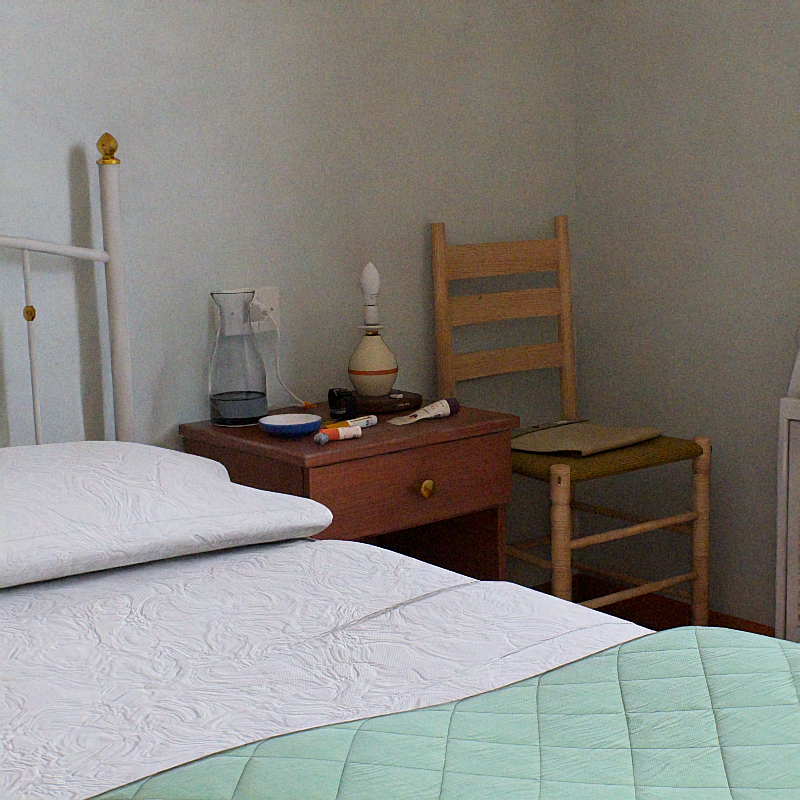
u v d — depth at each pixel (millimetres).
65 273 2256
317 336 2588
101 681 1323
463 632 1397
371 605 1499
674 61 2731
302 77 2503
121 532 1650
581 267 2992
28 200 2202
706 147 2698
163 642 1411
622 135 2857
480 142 2789
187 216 2386
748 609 2761
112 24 2260
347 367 2640
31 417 2246
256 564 1613
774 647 1273
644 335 2879
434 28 2683
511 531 2966
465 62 2741
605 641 1354
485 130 2794
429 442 2259
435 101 2704
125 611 1472
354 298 2632
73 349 2279
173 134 2352
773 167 2586
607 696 1185
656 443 2667
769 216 2606
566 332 2888
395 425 2324
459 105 2744
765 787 1005
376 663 1343
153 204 2343
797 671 1198
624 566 3005
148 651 1390
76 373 2287
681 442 2669
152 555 1687
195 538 1696
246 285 2477
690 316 2780
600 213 2930
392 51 2625
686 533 2715
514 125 2842
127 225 2316
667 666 1237
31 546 1594
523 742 1095
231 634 1436
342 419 2370
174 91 2344
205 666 1363
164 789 1003
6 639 1387
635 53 2804
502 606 1463
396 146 2656
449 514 2319
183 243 2387
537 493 3003
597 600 2542
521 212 2882
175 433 2418
